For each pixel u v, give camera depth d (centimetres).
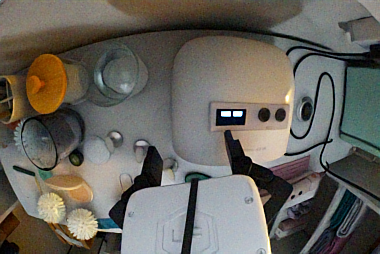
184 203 9.5
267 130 18.0
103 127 24.7
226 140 15.0
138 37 21.3
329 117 28.8
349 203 38.0
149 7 15.0
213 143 18.1
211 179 10.5
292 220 82.0
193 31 21.9
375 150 21.2
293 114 27.4
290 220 82.5
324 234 46.7
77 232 22.8
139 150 23.3
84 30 16.9
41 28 11.2
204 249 6.8
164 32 21.5
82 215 25.8
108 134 24.6
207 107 17.1
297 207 74.2
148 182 14.1
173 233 8.0
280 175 31.0
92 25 16.2
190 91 17.4
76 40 19.6
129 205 10.3
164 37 21.8
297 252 72.3
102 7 12.4
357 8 7.0
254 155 18.8
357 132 28.1
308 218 80.3
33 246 57.1
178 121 19.8
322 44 24.6
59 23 12.2
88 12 12.5
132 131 25.4
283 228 81.8
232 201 8.8
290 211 77.4
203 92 16.8
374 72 19.6
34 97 13.6
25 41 11.8
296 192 27.1
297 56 24.2
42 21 9.9
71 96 18.5
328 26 14.8
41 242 67.5
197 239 7.4
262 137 18.2
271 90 16.7
